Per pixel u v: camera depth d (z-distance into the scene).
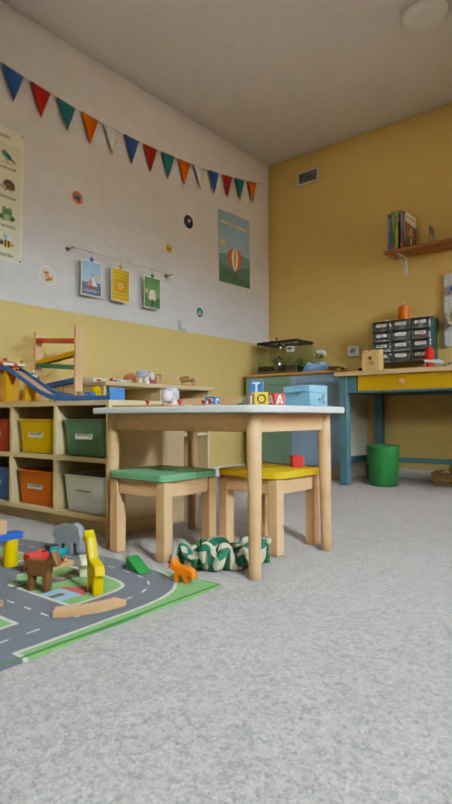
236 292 4.467
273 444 4.263
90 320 3.343
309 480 1.936
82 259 3.241
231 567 1.620
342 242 4.389
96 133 3.410
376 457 3.573
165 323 3.836
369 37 3.225
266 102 3.873
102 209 3.433
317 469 1.950
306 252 4.593
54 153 3.176
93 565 1.388
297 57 3.396
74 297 3.258
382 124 4.173
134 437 2.190
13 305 2.957
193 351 4.052
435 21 3.000
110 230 3.478
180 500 2.385
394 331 3.974
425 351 3.764
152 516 2.257
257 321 4.684
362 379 3.578
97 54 3.366
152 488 1.756
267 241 4.823
